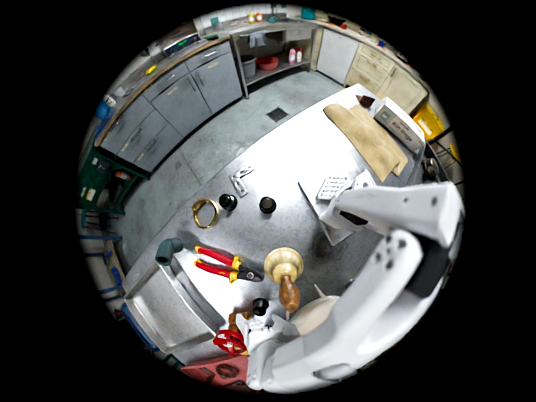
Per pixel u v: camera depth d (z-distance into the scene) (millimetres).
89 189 572
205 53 638
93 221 988
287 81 1509
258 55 1343
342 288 242
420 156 252
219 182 303
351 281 238
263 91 1473
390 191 65
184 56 541
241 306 246
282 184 295
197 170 1281
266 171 303
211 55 688
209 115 1290
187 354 201
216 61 773
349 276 247
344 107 311
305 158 305
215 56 719
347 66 1109
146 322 214
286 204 286
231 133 1346
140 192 1286
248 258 268
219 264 267
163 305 240
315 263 259
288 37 851
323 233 271
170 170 1307
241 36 624
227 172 307
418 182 274
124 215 1241
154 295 246
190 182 1260
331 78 1525
